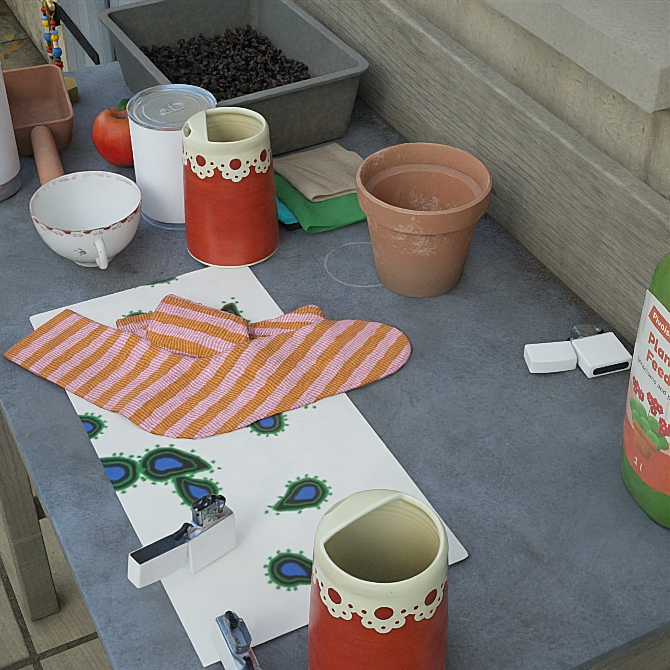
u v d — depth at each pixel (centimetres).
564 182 99.0
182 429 88.7
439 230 95.6
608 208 94.5
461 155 101.9
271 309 100.6
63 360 94.9
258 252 105.0
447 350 96.8
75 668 171.9
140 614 76.3
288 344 94.8
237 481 85.0
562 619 76.0
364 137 123.6
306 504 83.3
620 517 82.7
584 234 98.6
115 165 117.5
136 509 83.0
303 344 95.0
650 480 80.4
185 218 105.4
